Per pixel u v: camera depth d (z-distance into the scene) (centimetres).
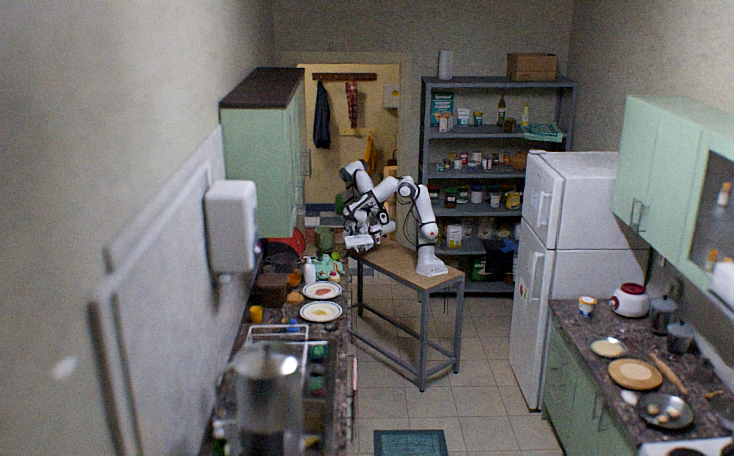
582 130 499.5
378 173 774.4
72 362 139.9
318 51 521.7
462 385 449.5
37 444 121.1
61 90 135.3
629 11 411.7
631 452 278.5
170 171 218.8
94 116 153.8
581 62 500.7
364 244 419.8
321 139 746.5
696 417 279.2
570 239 375.8
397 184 412.2
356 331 490.8
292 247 425.0
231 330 321.3
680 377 308.8
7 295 112.4
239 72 355.9
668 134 297.2
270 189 312.4
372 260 452.8
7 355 111.5
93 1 151.8
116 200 168.3
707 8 316.6
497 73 534.0
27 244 120.4
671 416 277.7
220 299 295.0
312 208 786.1
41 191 126.4
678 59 349.8
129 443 175.3
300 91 383.3
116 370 166.9
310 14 511.1
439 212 535.2
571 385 357.1
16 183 116.2
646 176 320.3
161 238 204.6
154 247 197.3
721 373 306.9
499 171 531.5
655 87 378.3
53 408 129.5
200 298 256.4
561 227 372.8
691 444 261.6
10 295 113.5
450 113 524.0
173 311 217.8
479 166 545.7
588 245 377.7
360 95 739.4
